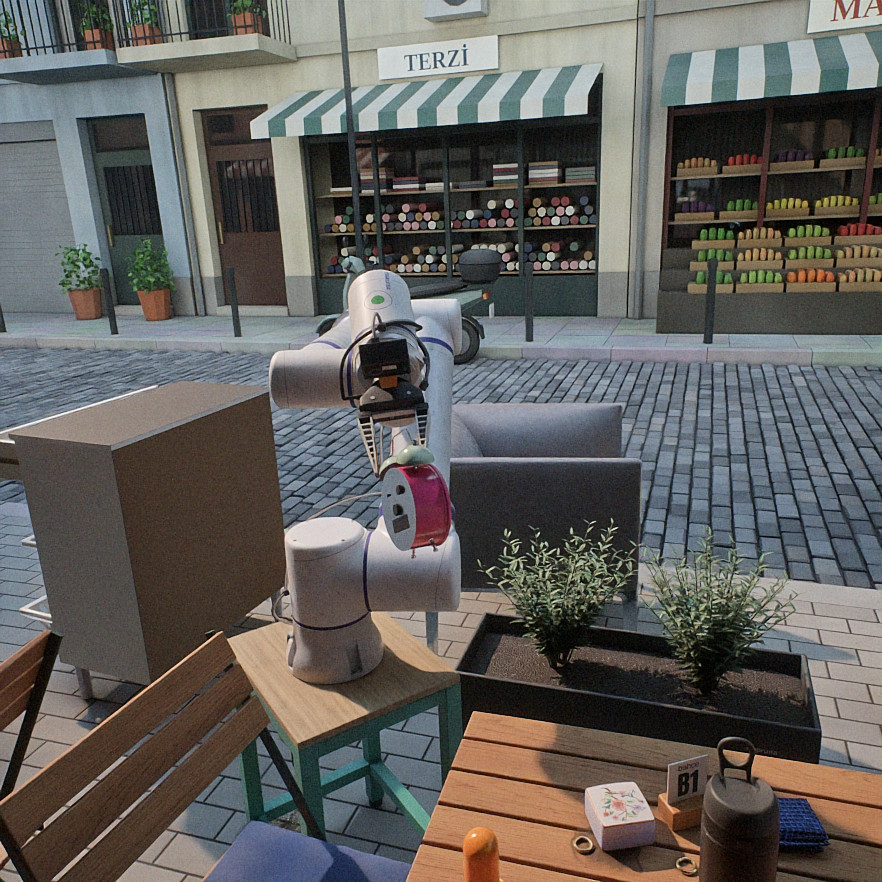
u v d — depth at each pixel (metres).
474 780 1.084
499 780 1.082
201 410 2.434
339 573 1.495
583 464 2.338
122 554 2.215
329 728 1.412
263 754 2.237
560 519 2.388
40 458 2.240
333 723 1.425
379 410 1.106
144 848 1.089
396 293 1.211
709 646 1.767
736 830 0.720
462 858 0.959
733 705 1.795
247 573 2.691
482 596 3.055
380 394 1.104
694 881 0.918
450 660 2.642
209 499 2.481
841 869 0.929
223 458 2.525
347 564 1.497
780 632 2.731
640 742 1.145
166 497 2.310
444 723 1.573
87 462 2.165
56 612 2.414
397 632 1.713
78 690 2.582
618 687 1.871
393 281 1.227
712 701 1.811
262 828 1.328
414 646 1.656
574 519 2.383
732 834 0.723
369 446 1.060
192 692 1.236
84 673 2.503
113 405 2.545
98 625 2.349
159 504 2.287
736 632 1.816
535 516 2.395
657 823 1.001
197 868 1.870
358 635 1.558
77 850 1.019
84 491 2.204
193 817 2.023
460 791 1.065
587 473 2.340
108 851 1.049
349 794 2.071
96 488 2.180
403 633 1.708
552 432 2.895
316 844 1.287
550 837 0.985
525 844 0.976
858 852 0.951
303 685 1.541
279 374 1.289
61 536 2.301
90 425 2.316
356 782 2.112
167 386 2.787
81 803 1.043
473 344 7.802
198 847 1.930
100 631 2.353
